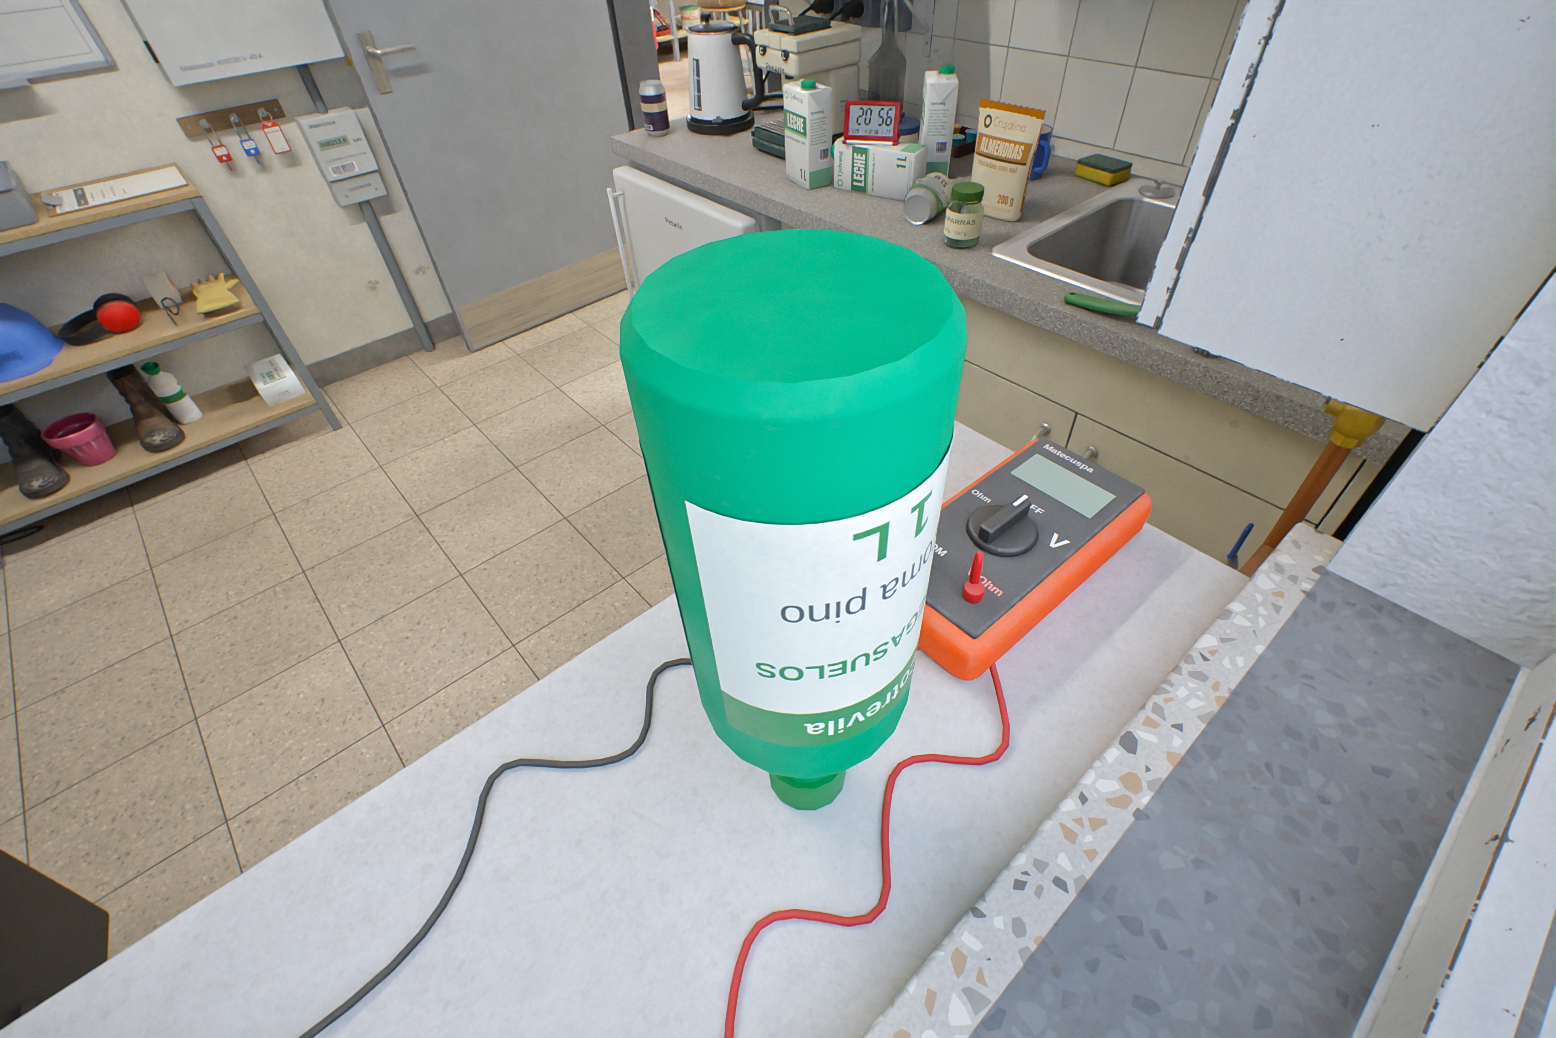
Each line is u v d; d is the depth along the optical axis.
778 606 0.179
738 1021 0.269
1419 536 0.339
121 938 1.325
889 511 0.163
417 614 1.864
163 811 1.500
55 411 2.207
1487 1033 0.207
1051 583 0.376
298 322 2.525
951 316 0.153
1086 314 1.062
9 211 1.720
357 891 0.309
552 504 2.157
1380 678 0.331
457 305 2.683
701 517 0.165
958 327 0.154
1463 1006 0.212
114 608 1.920
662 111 1.753
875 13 1.718
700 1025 0.269
